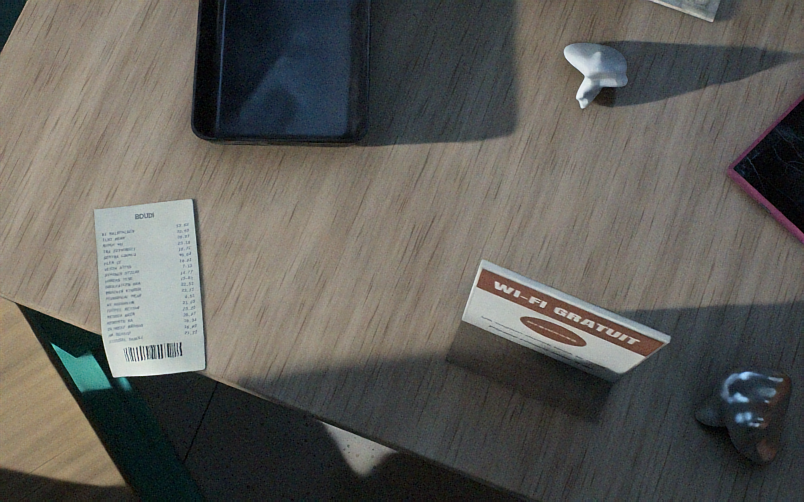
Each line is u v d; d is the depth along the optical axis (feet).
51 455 2.937
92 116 2.516
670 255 2.447
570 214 2.468
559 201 2.475
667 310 2.417
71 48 2.556
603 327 1.974
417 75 2.545
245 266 2.435
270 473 4.717
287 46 2.552
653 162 2.498
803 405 2.369
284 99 2.520
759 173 2.460
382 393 2.370
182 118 2.517
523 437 2.349
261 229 2.455
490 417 2.359
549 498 2.319
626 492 2.323
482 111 2.525
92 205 2.466
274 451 4.739
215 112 2.508
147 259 2.435
